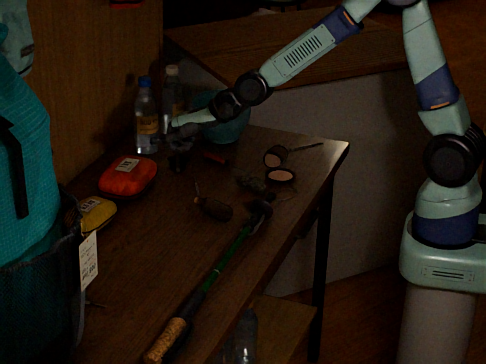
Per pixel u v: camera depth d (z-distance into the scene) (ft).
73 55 6.939
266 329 8.384
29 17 6.226
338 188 9.758
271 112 8.892
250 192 7.180
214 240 6.532
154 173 7.211
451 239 6.160
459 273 6.114
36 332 4.375
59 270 4.365
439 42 5.768
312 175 7.462
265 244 6.501
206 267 6.218
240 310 5.815
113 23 7.460
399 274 10.517
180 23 12.905
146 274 6.119
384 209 10.241
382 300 10.045
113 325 5.597
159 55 8.456
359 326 9.611
